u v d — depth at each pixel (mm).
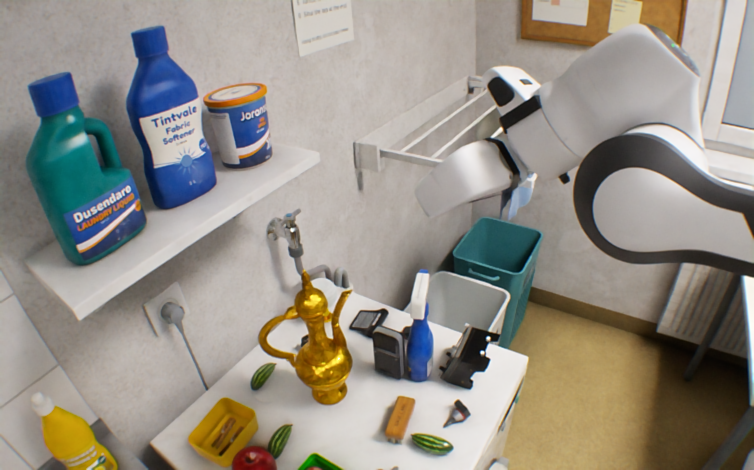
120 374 768
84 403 699
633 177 288
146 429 842
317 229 1196
